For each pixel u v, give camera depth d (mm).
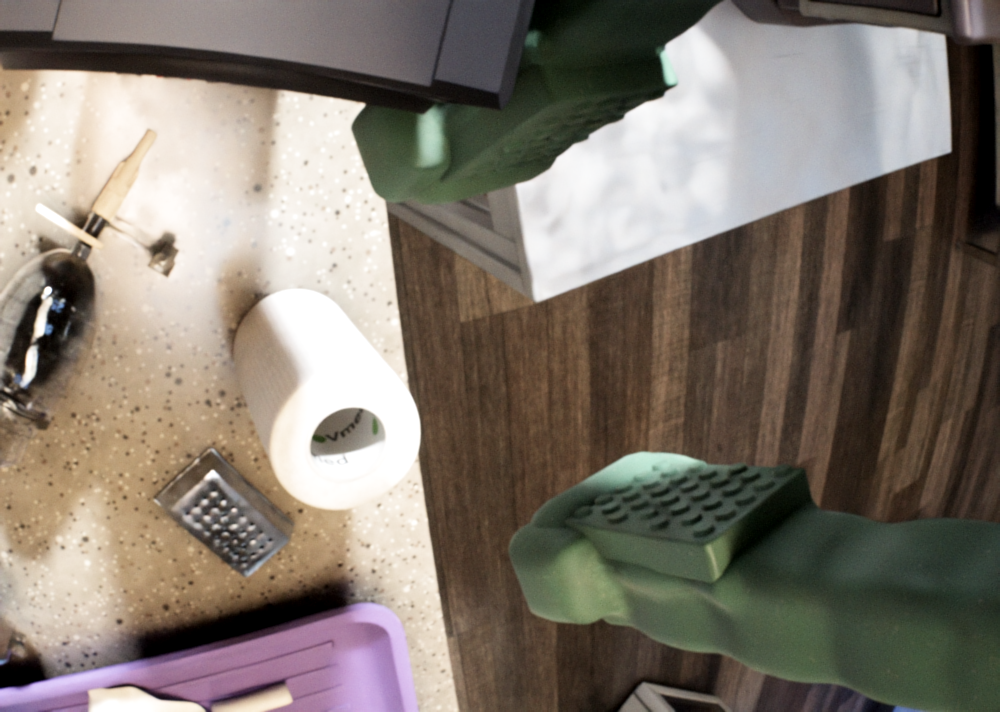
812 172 588
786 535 87
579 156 482
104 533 252
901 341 2067
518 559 110
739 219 569
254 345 224
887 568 69
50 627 253
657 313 1552
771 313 1722
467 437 1454
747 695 2524
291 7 50
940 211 1935
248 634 278
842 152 597
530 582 109
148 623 275
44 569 244
